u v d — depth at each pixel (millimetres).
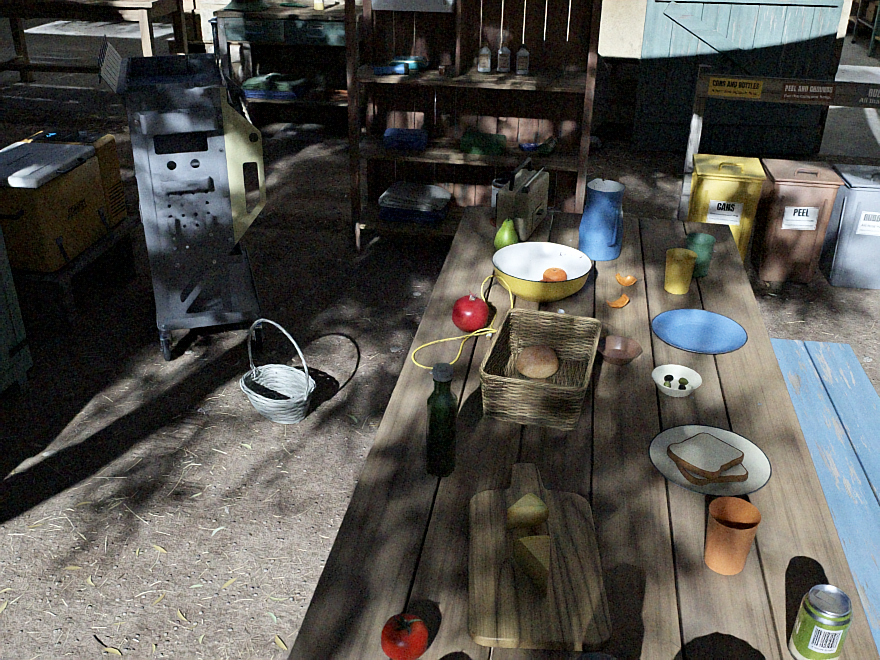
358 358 3434
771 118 5778
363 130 6353
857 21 9923
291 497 2676
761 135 5860
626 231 2613
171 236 3228
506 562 1341
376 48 4250
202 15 6255
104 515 2587
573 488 1532
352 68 3946
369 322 3701
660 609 1282
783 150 5908
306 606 2284
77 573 2371
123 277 4073
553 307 2157
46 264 3436
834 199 3885
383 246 4434
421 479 1549
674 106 5748
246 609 2270
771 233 4000
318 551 2469
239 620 2237
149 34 6691
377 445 1638
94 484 2716
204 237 3268
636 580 1335
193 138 3567
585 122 3887
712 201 3974
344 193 5140
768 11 5478
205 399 3159
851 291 4039
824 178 3869
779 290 4038
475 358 1930
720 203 3971
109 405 3113
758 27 5526
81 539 2492
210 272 3339
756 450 1606
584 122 3888
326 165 5610
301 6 5878
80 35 9804
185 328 3377
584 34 4060
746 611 1279
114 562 2411
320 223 4707
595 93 5831
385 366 3380
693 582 1331
